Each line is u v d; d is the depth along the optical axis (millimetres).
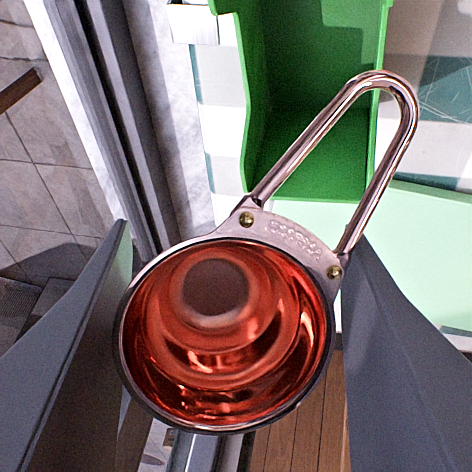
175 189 772
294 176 260
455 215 338
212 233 105
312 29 257
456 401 80
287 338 131
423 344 90
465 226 345
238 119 322
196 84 309
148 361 122
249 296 149
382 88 103
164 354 131
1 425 75
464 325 451
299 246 109
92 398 99
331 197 246
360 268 110
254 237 107
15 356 86
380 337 98
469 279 393
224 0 187
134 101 594
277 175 104
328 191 249
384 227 364
